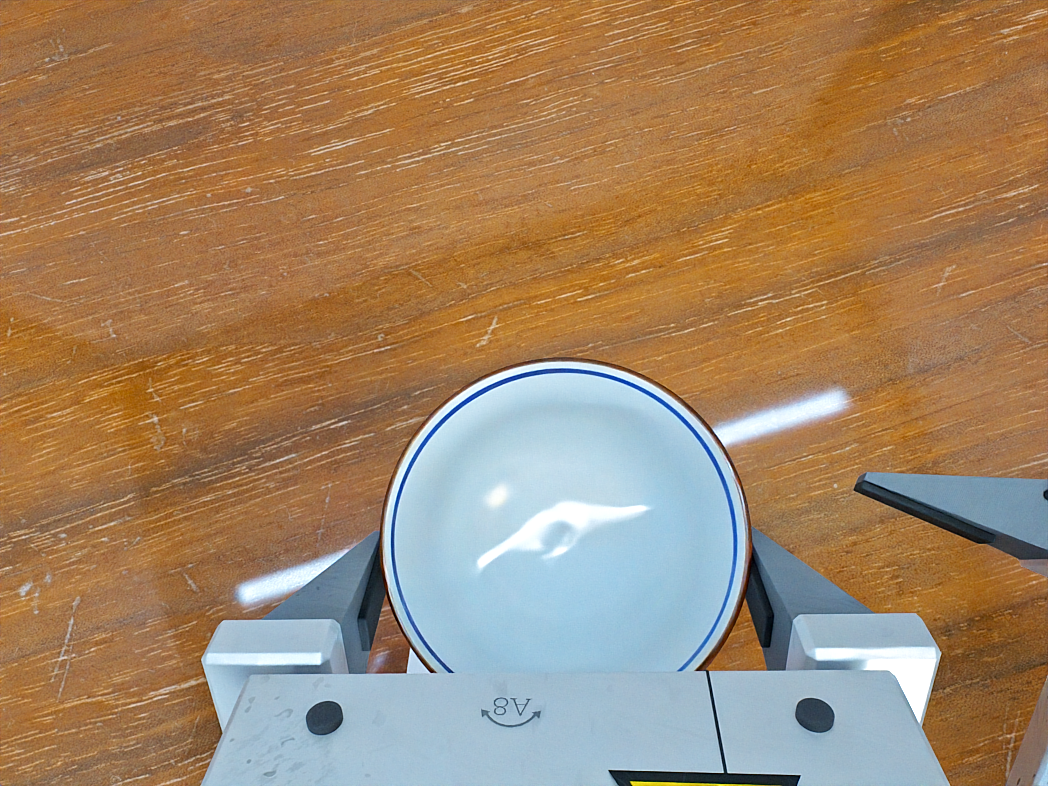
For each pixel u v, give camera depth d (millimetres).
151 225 477
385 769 129
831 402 455
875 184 471
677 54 484
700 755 129
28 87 490
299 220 475
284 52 490
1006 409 452
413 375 462
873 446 451
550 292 467
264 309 469
